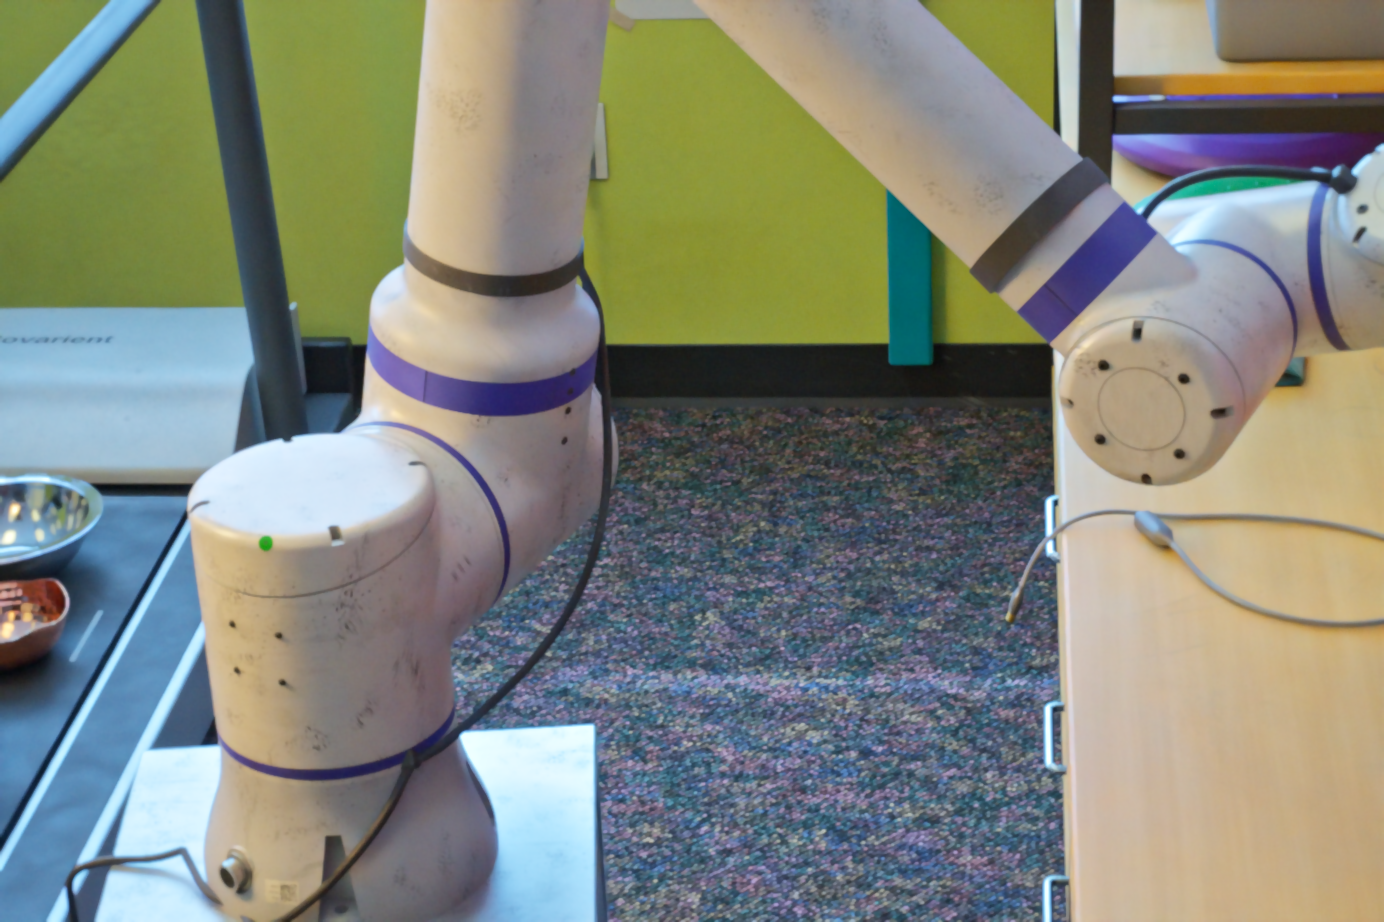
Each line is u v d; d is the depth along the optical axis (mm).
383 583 1825
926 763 3419
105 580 3557
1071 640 1856
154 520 3698
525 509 1970
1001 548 3897
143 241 4330
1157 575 1929
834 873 3222
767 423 4286
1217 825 1658
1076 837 1654
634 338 4319
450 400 1934
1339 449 2087
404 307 1945
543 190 1884
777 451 4198
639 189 4215
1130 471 1576
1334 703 1772
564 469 1999
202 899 1947
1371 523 1982
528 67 1833
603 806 3367
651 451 4218
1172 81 2452
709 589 3831
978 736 3468
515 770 2075
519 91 1840
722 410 4334
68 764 3154
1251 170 1634
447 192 1887
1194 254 1618
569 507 2028
